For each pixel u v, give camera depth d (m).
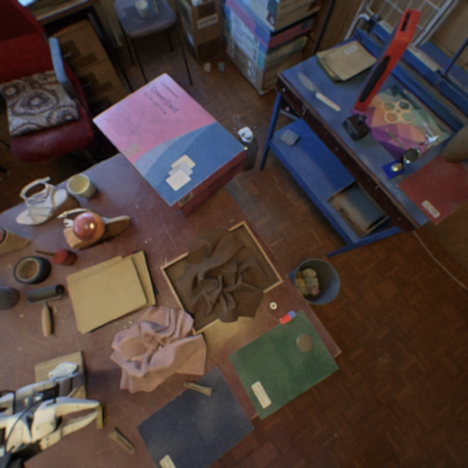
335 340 1.371
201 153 0.642
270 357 0.656
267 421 1.263
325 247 1.524
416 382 1.311
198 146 0.649
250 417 0.619
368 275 1.474
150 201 0.789
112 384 0.641
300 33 1.508
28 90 1.136
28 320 0.687
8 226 0.766
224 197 0.792
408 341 1.369
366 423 1.259
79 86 1.235
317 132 0.938
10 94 1.130
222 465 1.211
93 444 0.604
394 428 1.252
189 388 0.636
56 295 0.683
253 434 1.247
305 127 1.353
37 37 1.030
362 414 1.270
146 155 0.641
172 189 0.613
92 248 0.745
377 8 1.180
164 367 0.596
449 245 1.485
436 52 0.980
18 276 0.684
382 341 1.369
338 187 1.248
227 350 0.663
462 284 1.457
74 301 0.669
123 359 0.653
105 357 0.659
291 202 1.611
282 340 0.668
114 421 0.617
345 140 0.864
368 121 0.885
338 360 1.343
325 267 1.240
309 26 1.497
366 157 0.844
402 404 1.282
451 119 0.848
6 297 0.660
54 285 0.683
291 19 1.364
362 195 1.182
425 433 1.246
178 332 0.630
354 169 0.873
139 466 0.591
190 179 0.621
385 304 1.425
